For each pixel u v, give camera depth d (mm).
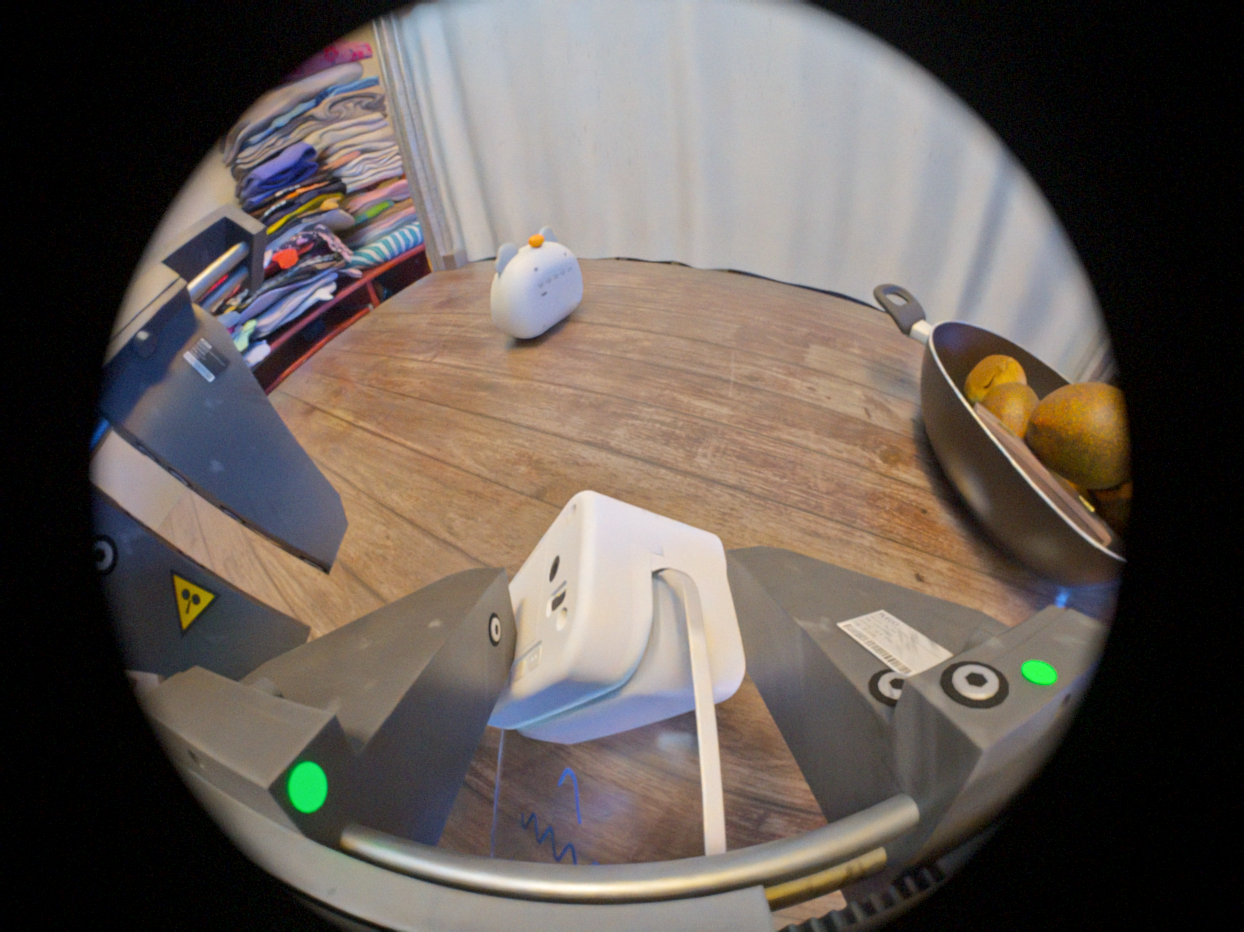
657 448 270
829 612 56
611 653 70
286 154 401
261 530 57
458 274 626
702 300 426
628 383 323
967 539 188
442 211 590
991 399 200
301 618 201
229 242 56
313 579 222
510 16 247
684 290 449
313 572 226
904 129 213
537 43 282
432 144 481
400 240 797
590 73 317
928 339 215
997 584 161
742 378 316
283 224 526
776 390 302
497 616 87
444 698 53
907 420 268
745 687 163
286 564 232
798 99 252
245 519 54
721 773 136
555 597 85
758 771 134
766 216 409
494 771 144
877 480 232
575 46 279
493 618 84
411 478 277
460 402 334
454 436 303
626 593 77
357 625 62
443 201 588
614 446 276
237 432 53
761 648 71
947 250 294
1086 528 112
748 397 299
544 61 307
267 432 58
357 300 815
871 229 346
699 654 63
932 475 228
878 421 269
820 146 293
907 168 248
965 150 184
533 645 86
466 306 496
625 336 378
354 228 739
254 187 399
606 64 301
